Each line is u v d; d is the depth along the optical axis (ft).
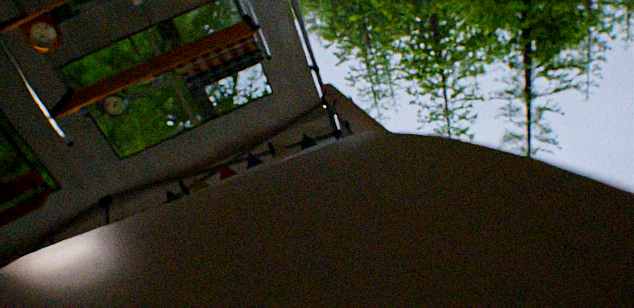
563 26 39.129
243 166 8.122
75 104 5.224
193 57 5.325
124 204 7.574
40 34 4.807
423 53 65.456
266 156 8.179
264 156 8.167
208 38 6.039
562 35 37.146
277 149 7.864
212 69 5.584
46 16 4.773
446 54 76.950
